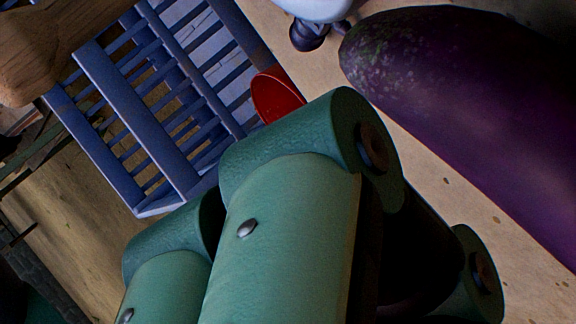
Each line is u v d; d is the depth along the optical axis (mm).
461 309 89
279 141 79
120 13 332
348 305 65
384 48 237
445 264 87
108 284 8180
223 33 1144
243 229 72
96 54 1020
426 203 87
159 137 1040
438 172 345
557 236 235
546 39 229
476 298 89
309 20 159
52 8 319
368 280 68
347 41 247
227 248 73
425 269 85
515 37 226
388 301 88
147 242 92
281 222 70
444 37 230
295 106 943
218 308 67
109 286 8216
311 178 73
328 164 74
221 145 1056
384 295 87
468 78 226
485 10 259
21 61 313
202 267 84
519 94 222
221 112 1052
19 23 313
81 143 1342
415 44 233
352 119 78
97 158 1348
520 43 225
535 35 229
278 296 64
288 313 63
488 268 93
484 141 231
